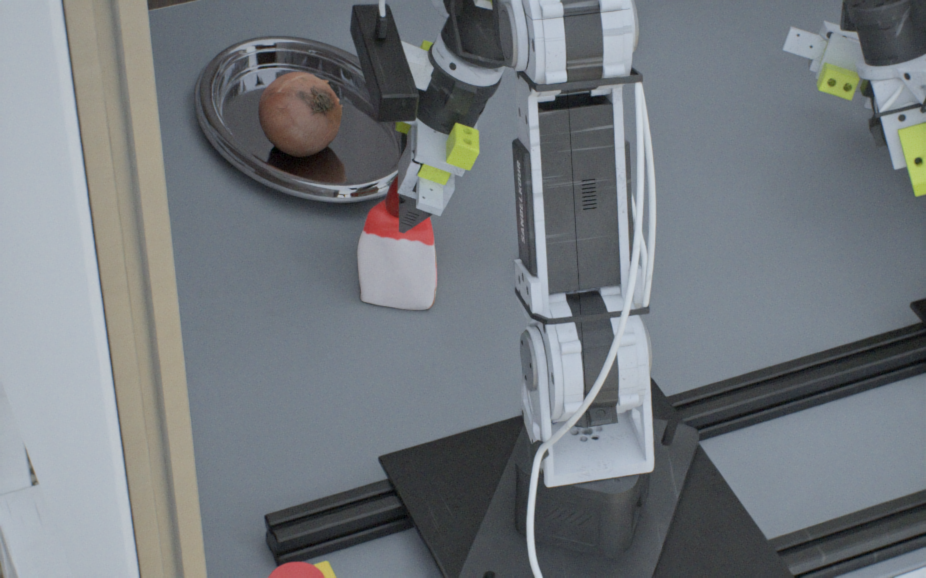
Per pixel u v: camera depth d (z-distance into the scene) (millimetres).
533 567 1404
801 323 1761
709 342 1741
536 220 1409
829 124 1977
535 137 1390
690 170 1920
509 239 1840
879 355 1687
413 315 1761
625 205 1419
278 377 1701
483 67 1658
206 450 1636
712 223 1861
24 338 1445
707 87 2020
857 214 1874
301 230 1845
